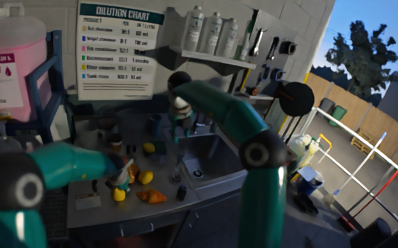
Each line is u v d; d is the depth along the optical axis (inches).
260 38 42.19
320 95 323.75
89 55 28.51
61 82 27.16
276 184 9.90
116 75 33.27
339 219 62.94
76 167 9.56
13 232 4.09
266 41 44.62
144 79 36.66
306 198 74.60
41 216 21.93
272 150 10.17
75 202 21.52
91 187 24.86
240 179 35.56
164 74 38.50
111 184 18.87
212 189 31.59
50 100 24.19
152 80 37.66
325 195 79.00
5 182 4.48
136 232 26.70
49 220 22.07
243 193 10.98
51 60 21.57
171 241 40.08
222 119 13.11
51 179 7.12
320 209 70.86
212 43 32.96
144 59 34.14
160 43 33.71
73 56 27.33
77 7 23.08
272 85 56.77
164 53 35.66
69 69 28.19
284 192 10.21
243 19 38.71
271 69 48.46
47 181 6.81
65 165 8.42
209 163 50.88
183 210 27.85
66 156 8.77
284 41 47.64
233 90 49.64
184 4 31.21
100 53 29.33
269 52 47.48
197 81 15.70
